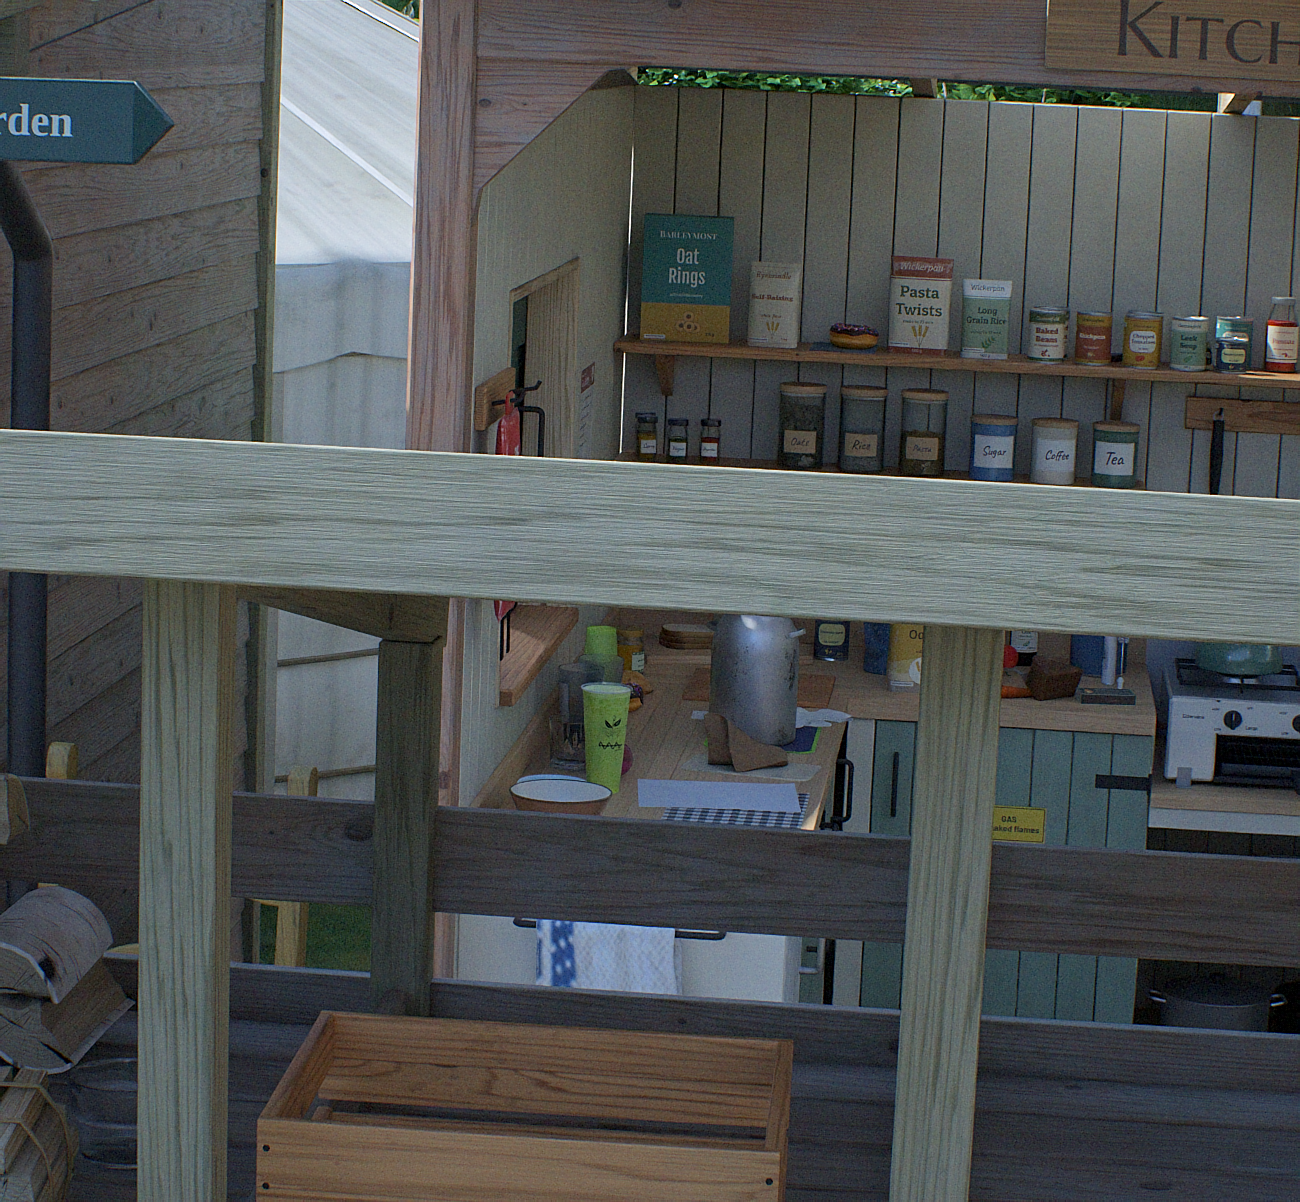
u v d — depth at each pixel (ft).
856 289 24.166
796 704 21.060
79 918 9.640
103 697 20.630
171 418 21.906
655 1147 7.592
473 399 17.597
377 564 6.530
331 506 6.546
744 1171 7.586
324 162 29.569
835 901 9.862
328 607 8.245
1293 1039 9.781
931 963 6.954
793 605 6.446
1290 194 23.718
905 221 24.050
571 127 20.812
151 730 7.058
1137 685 23.484
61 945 9.388
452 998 10.038
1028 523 6.412
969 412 24.217
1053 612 6.397
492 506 6.515
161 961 7.138
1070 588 6.396
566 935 17.861
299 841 10.013
